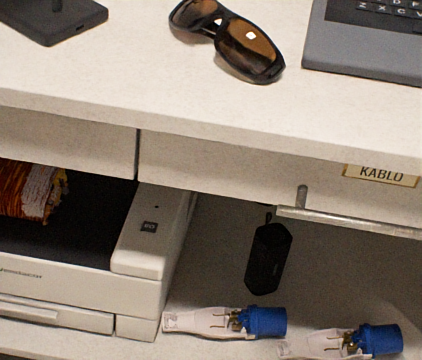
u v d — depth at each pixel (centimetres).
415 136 72.8
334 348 116.3
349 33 81.1
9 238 106.3
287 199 80.9
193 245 129.1
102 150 80.0
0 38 77.7
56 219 109.5
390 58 78.6
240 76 76.9
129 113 72.3
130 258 102.0
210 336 114.0
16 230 107.4
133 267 101.8
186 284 123.2
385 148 71.1
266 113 73.2
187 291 122.3
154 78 75.4
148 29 81.2
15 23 77.9
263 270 118.0
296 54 80.5
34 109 73.8
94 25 80.3
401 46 80.3
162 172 80.9
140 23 81.9
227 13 75.6
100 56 77.1
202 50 79.4
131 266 101.8
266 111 73.4
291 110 73.8
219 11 76.0
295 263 128.4
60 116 77.4
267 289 122.1
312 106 74.5
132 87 74.1
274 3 87.1
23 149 81.7
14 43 77.3
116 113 72.6
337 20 82.7
